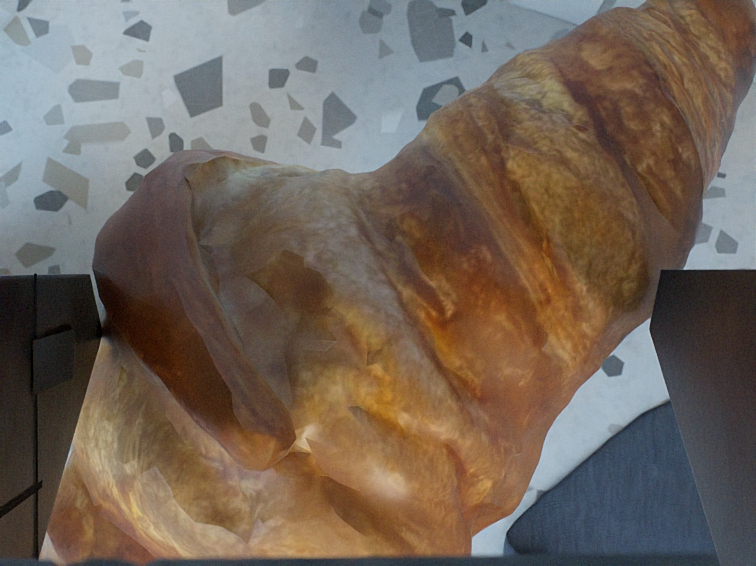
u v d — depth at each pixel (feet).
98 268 0.483
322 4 0.939
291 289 0.465
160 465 0.474
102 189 0.916
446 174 0.492
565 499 0.885
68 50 0.929
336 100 0.929
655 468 0.890
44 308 0.428
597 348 0.513
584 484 0.887
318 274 0.463
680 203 0.498
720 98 0.521
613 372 0.907
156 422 0.480
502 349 0.480
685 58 0.510
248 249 0.483
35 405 0.414
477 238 0.475
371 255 0.477
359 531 0.455
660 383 0.907
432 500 0.471
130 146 0.921
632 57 0.501
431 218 0.480
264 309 0.465
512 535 0.875
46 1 0.934
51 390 0.437
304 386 0.447
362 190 0.509
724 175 0.929
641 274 0.495
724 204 0.926
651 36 0.512
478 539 0.888
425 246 0.479
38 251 0.908
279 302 0.465
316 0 0.940
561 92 0.501
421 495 0.467
